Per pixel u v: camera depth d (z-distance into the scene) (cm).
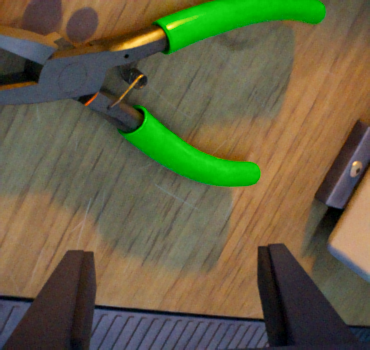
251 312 41.3
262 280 16.8
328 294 45.2
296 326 14.2
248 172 33.9
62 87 26.5
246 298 40.4
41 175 29.0
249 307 40.9
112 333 35.5
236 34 31.5
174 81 30.7
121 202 32.0
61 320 14.7
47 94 26.2
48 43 25.4
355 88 37.7
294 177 38.0
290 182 38.0
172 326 38.0
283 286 15.7
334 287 45.2
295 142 36.8
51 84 26.2
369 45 36.8
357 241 39.2
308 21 31.8
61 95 26.6
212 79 31.8
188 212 34.7
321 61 35.3
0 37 24.3
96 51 26.7
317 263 42.9
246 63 32.6
